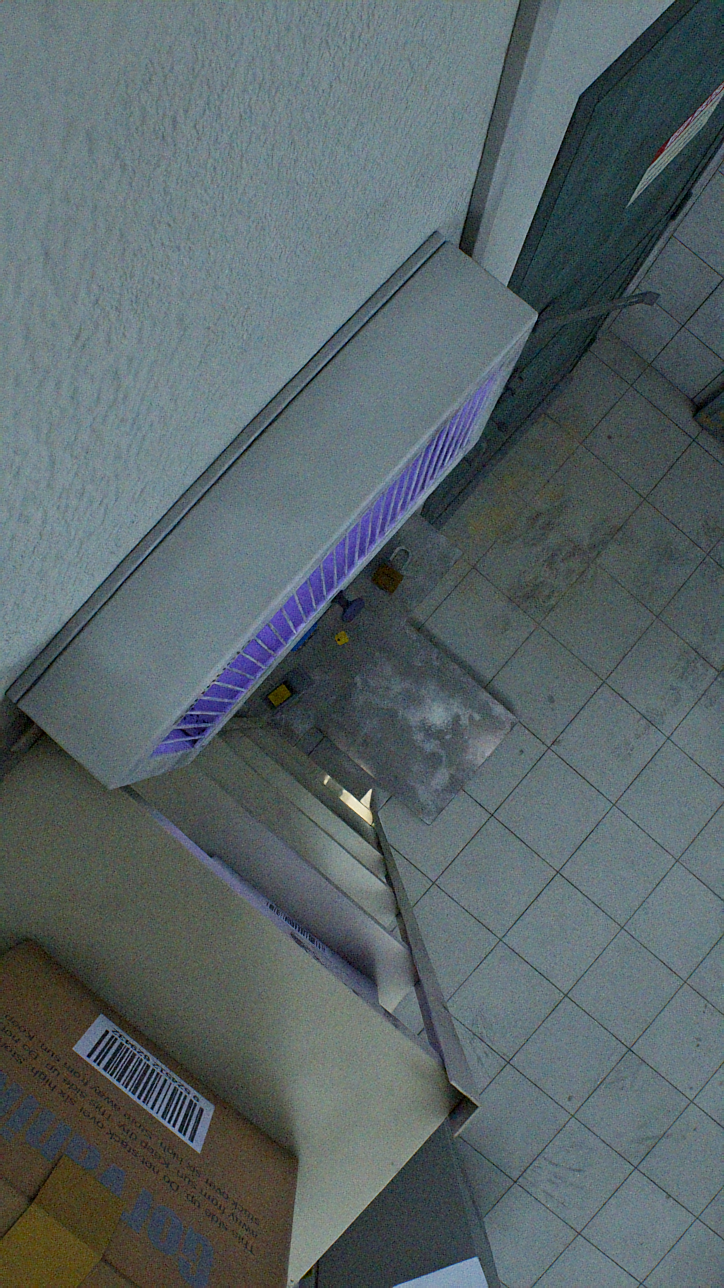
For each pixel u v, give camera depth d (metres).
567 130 0.704
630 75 0.730
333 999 0.662
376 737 2.622
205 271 0.397
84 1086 0.529
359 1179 0.650
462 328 0.619
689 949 2.672
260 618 0.597
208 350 0.465
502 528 2.772
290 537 0.601
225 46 0.286
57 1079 0.514
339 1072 0.657
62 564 0.514
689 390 2.794
